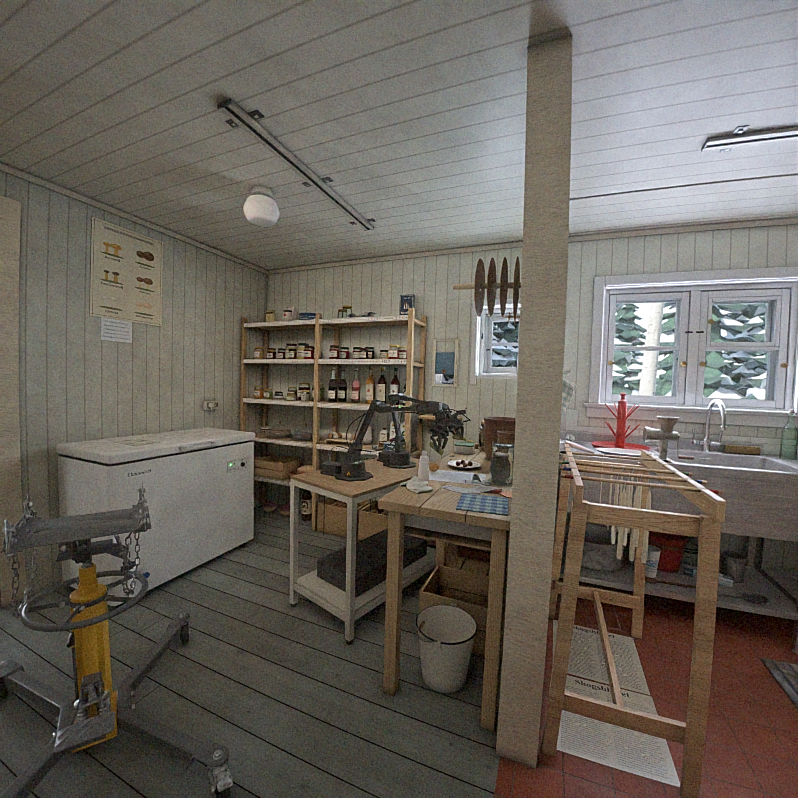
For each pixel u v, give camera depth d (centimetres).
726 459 211.8
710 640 99.9
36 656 149.3
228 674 148.2
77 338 209.1
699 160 157.7
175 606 191.9
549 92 106.0
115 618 178.7
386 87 126.5
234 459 250.6
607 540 228.6
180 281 268.6
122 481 182.4
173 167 178.2
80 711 107.6
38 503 194.5
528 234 109.8
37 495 194.0
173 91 128.7
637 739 122.7
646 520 107.7
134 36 105.9
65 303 202.5
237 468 253.0
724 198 187.6
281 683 145.1
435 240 265.7
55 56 111.7
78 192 202.0
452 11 98.0
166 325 260.4
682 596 181.0
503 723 116.8
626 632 181.5
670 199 192.8
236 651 161.6
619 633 180.8
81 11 97.0
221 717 128.0
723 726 126.7
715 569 99.2
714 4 90.2
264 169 179.8
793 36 96.2
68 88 125.6
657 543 206.1
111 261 223.5
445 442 171.8
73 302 206.2
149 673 145.7
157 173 183.5
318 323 292.9
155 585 200.2
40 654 150.7
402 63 116.2
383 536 235.3
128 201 213.6
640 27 99.0
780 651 165.1
